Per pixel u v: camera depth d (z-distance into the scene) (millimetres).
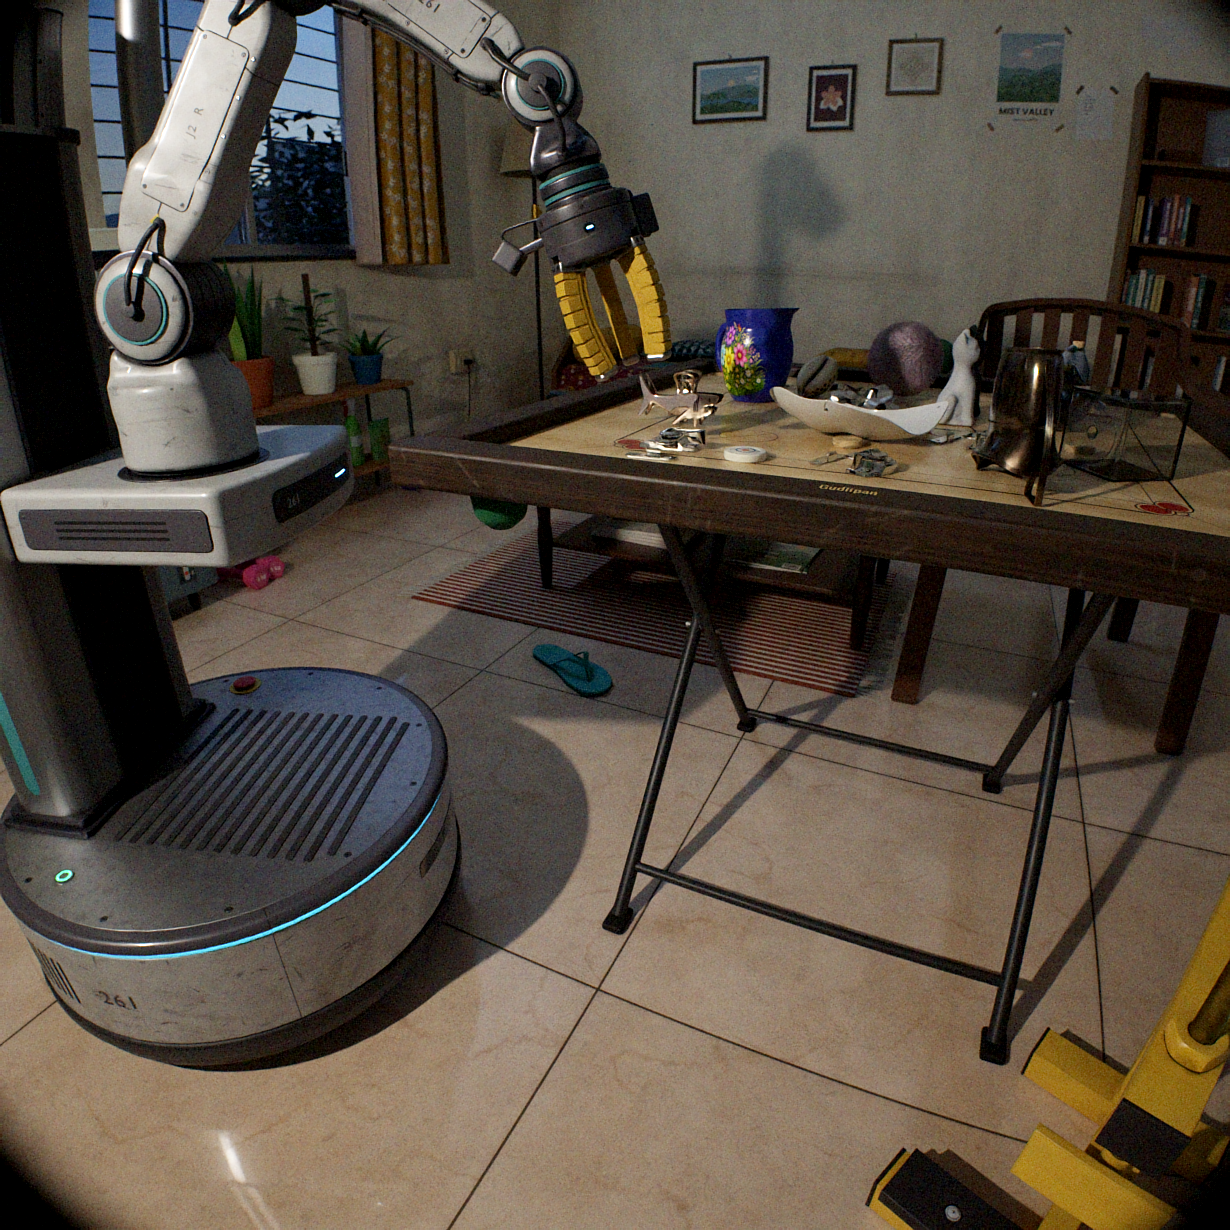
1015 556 478
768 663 1676
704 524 567
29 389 697
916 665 1496
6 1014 807
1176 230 2638
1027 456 577
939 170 3150
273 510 718
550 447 748
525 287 3797
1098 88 2754
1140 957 921
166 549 672
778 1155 714
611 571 2187
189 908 703
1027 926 836
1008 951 835
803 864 1110
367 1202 661
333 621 1878
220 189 617
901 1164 656
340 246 2842
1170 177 2750
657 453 709
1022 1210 640
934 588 1435
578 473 599
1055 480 645
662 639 1783
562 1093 781
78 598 784
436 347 3262
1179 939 942
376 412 3003
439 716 1480
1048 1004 867
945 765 1334
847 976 923
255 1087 766
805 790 1272
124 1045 722
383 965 828
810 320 3645
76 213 735
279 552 2341
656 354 679
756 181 3503
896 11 2964
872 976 922
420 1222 647
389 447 677
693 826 1188
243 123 602
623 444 761
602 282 696
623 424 862
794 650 1734
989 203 3114
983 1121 735
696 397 832
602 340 676
